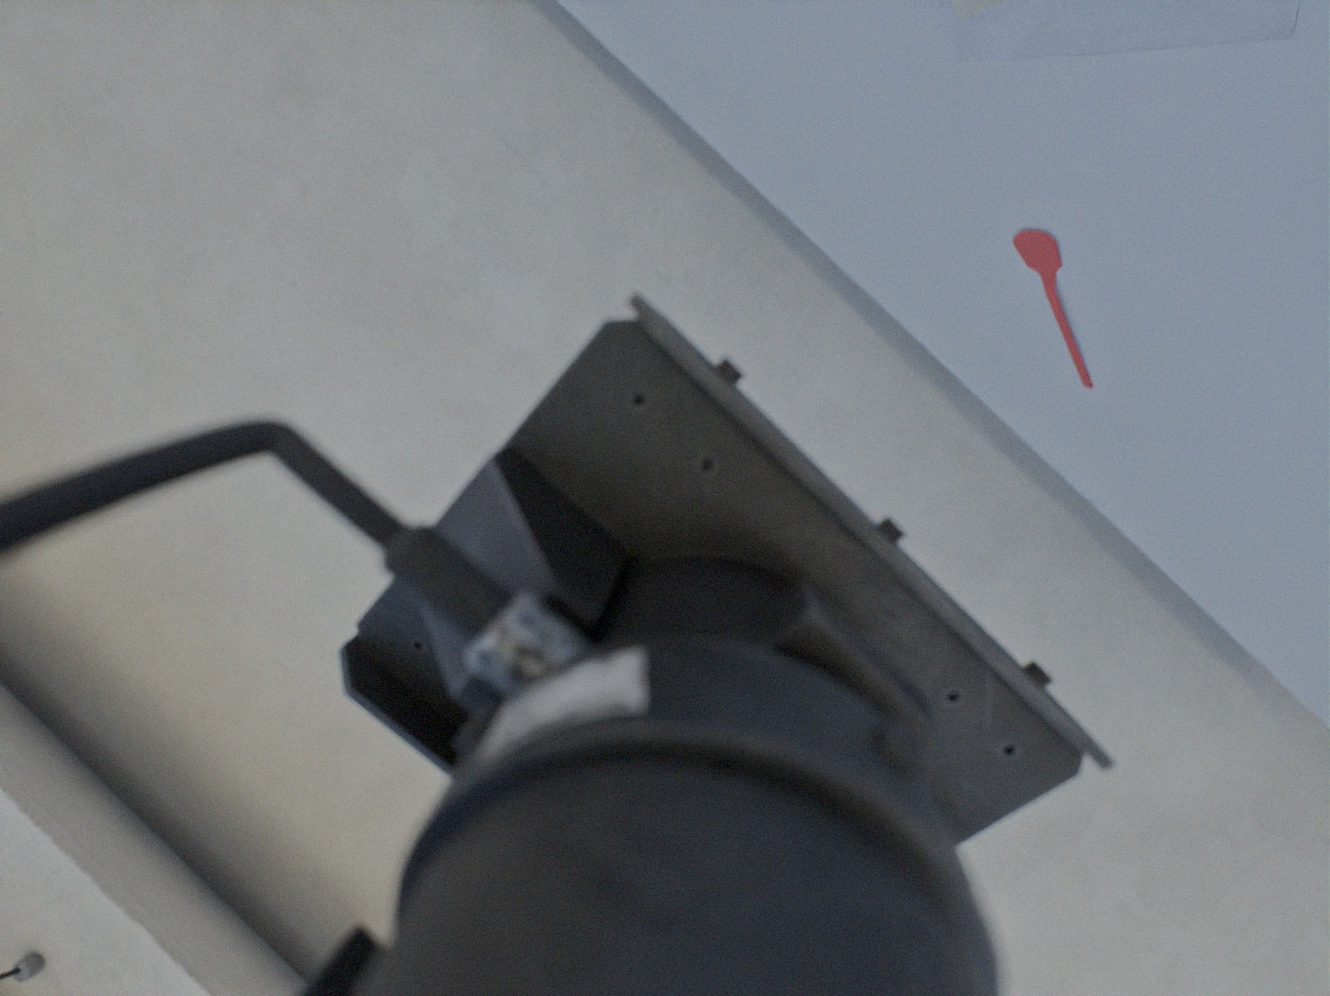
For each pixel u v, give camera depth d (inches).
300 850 40.08
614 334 3.46
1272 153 13.59
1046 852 37.34
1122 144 15.95
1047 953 37.61
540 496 3.53
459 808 2.19
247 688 39.79
